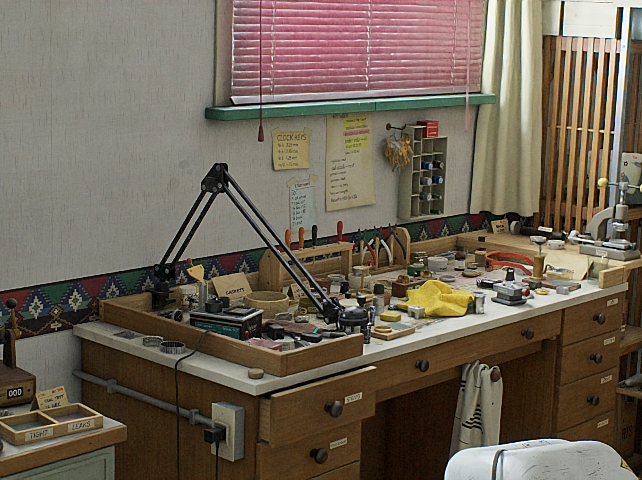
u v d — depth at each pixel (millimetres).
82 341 3133
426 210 4065
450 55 4000
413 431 4013
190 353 2905
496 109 4249
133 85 3151
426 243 4083
